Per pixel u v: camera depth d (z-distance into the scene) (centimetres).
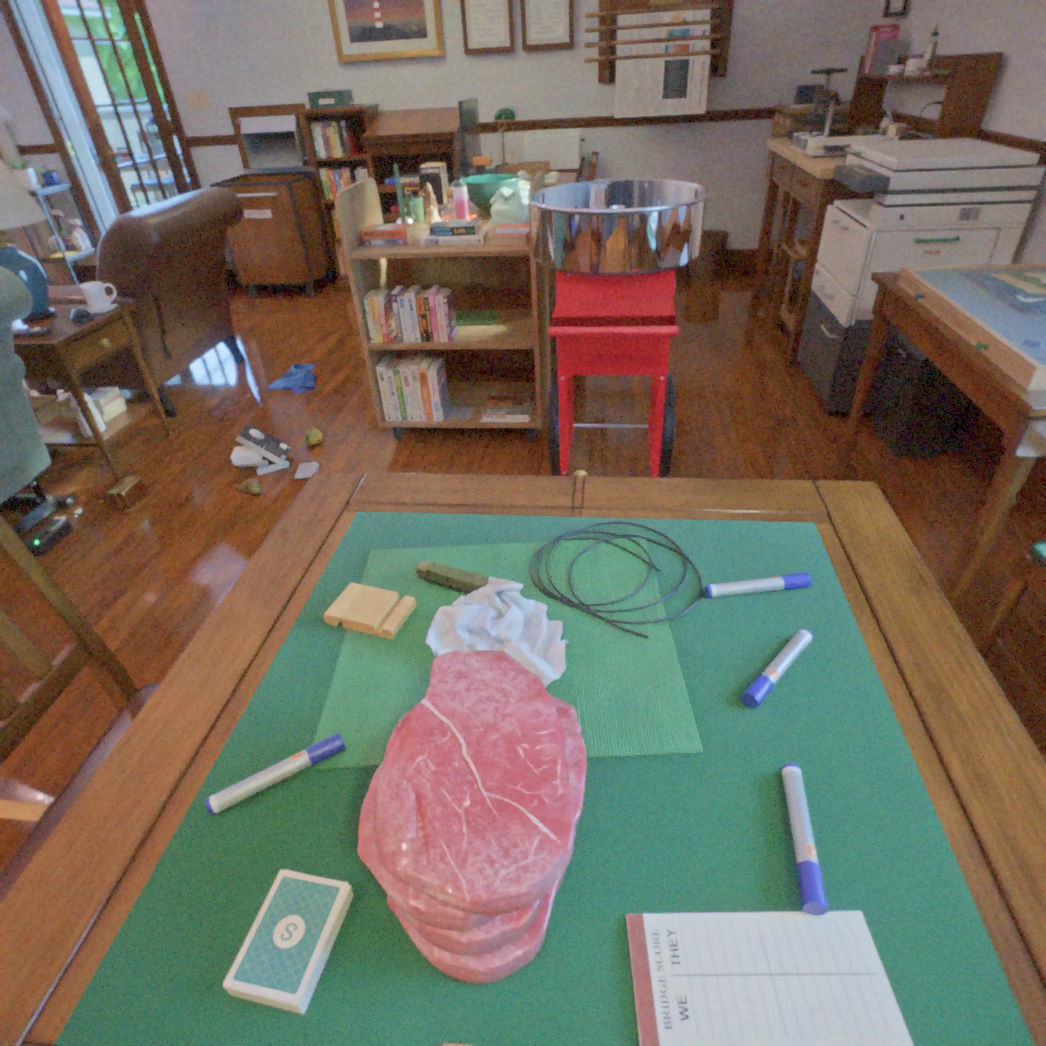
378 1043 47.8
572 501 105.3
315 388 342.2
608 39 399.5
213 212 307.2
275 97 453.2
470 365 314.0
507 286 290.1
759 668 74.9
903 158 229.7
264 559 96.6
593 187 208.6
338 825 61.9
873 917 53.1
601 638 79.7
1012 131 250.4
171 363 319.3
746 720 69.2
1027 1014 47.3
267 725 71.8
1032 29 240.0
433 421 277.1
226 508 250.7
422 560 94.1
